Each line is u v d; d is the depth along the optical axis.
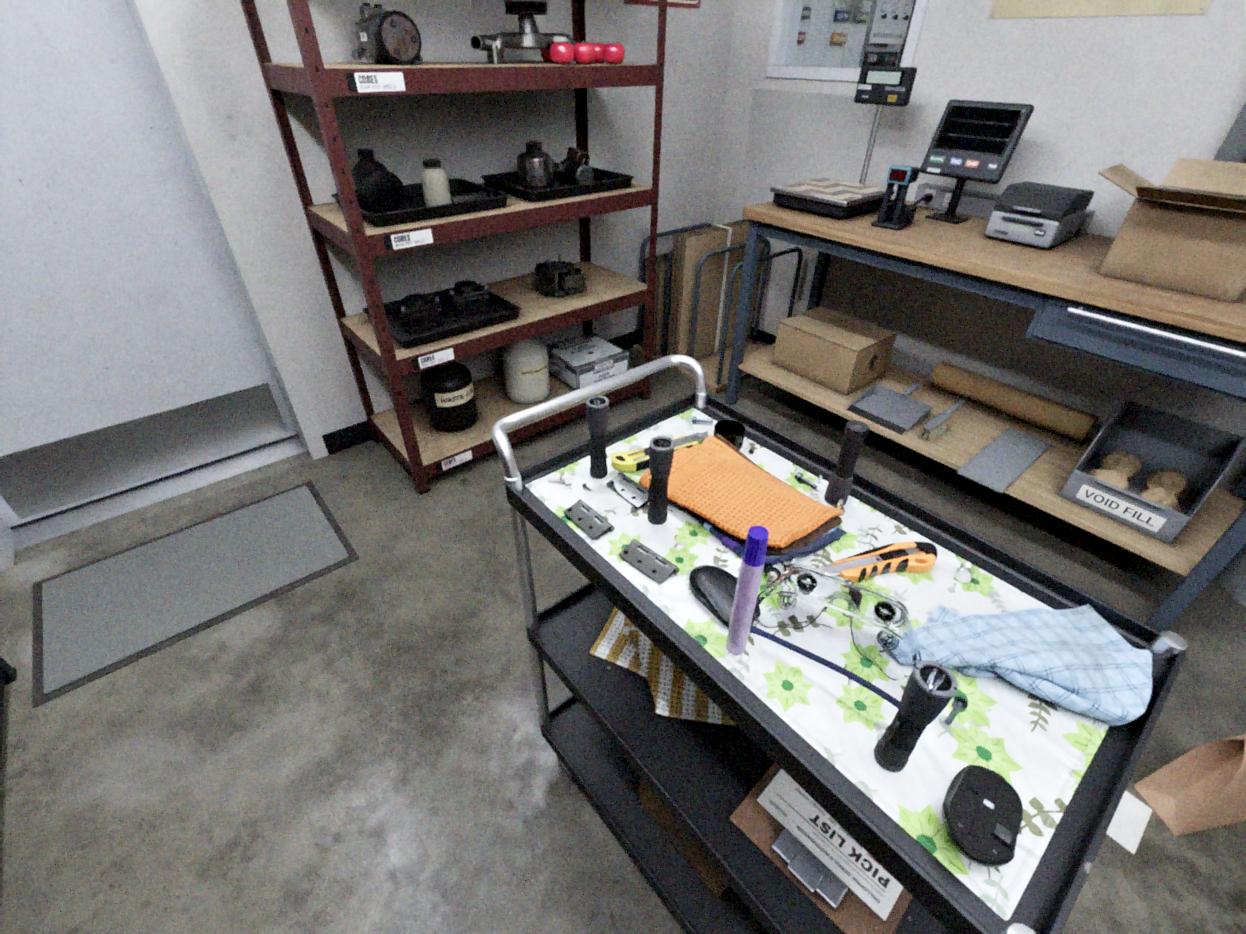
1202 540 1.713
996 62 2.009
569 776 1.339
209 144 1.707
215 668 1.578
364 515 2.096
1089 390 2.161
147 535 2.000
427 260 2.290
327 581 1.837
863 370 2.393
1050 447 2.107
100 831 1.250
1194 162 1.603
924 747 0.562
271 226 1.901
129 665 1.583
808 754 0.556
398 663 1.596
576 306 2.289
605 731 0.936
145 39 1.589
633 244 2.938
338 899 1.155
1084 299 1.528
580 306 2.289
